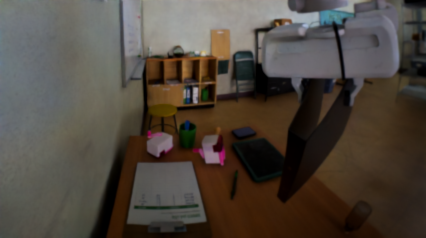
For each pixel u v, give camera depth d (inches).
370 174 16.46
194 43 120.44
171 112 67.10
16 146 5.80
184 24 119.91
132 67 51.13
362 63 3.92
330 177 25.96
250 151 21.45
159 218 12.22
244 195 13.65
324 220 5.63
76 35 14.33
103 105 21.36
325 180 26.08
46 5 9.57
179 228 10.68
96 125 17.86
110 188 19.27
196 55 111.77
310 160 6.11
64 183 9.01
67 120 11.50
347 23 4.41
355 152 28.51
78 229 8.31
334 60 5.22
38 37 8.80
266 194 12.67
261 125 74.49
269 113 85.84
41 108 8.52
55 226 6.06
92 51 18.47
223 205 12.96
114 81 28.76
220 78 121.42
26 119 7.02
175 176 19.04
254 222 9.41
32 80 8.02
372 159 20.39
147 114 103.42
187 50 120.70
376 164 17.63
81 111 14.31
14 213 3.86
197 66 111.05
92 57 18.39
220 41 119.51
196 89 107.67
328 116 5.05
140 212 13.11
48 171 7.72
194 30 120.04
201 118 93.26
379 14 3.08
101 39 22.11
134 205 14.14
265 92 105.34
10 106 6.04
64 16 12.08
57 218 6.65
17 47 6.95
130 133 43.29
